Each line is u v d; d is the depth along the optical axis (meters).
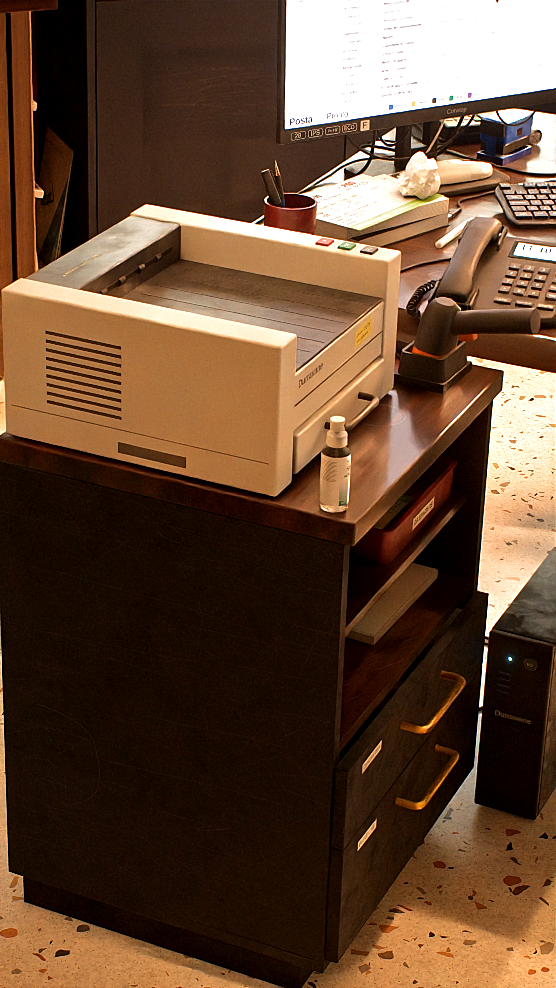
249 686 2.509
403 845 2.786
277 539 2.406
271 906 2.634
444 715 2.835
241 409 2.366
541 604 3.019
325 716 2.478
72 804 2.711
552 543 3.838
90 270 2.512
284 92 3.028
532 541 3.842
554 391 4.461
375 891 2.714
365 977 2.732
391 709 2.628
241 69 4.845
